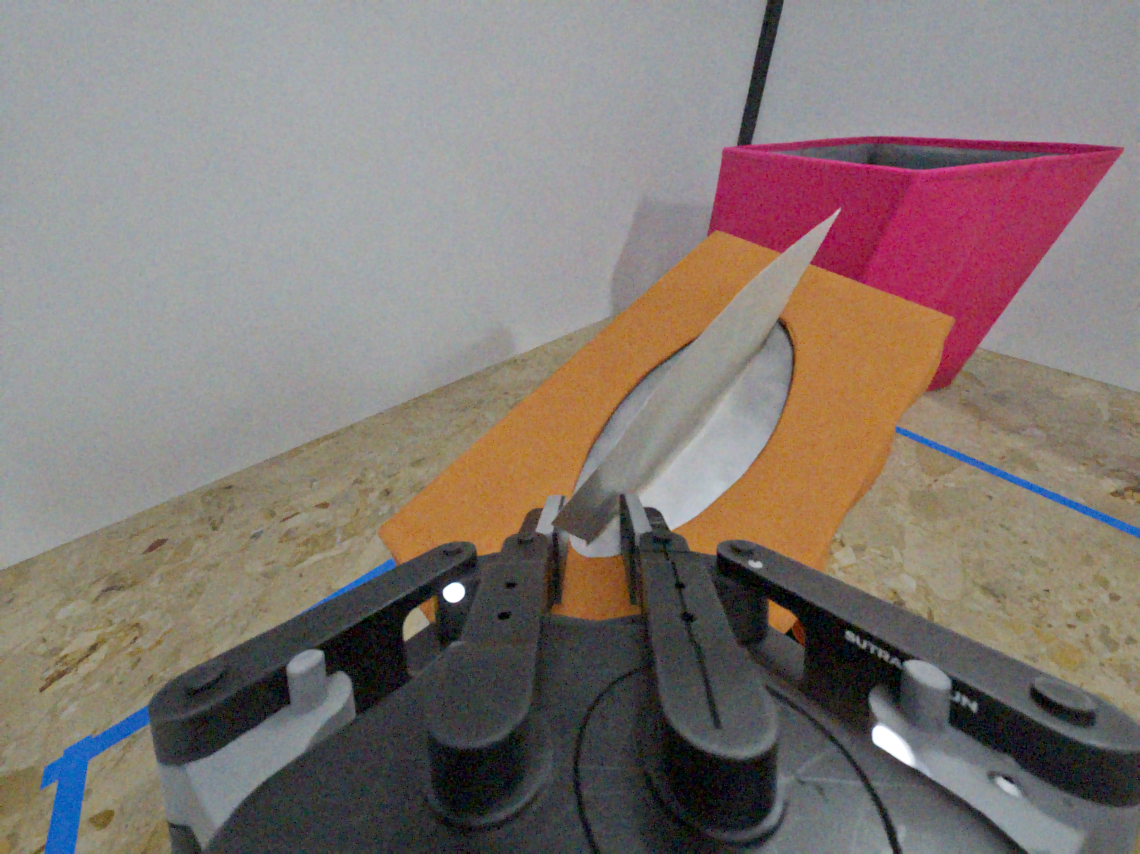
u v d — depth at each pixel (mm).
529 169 509
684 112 627
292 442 486
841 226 376
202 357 388
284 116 343
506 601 65
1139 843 211
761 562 85
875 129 601
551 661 59
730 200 514
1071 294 521
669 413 134
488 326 587
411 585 81
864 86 591
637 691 53
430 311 517
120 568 367
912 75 549
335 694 63
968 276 411
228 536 390
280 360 433
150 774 250
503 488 160
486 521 153
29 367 320
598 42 485
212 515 412
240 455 455
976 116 520
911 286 393
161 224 328
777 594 76
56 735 268
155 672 296
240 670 59
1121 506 377
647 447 141
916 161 526
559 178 542
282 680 60
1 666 304
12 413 326
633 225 677
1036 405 500
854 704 64
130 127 294
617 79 526
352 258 429
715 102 659
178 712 51
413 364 539
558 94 485
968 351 498
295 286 409
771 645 86
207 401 409
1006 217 371
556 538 108
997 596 316
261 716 58
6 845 227
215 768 51
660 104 590
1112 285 493
